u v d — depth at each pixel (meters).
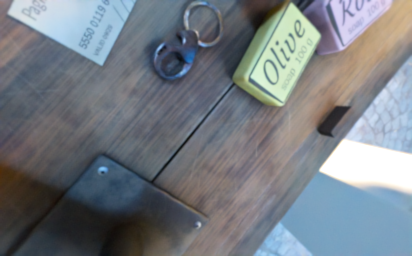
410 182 0.605
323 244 0.848
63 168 0.138
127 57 0.136
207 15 0.149
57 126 0.131
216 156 0.179
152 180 0.167
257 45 0.146
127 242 0.138
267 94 0.152
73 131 0.135
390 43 0.225
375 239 0.615
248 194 0.202
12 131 0.124
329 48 0.175
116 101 0.140
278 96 0.154
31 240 0.136
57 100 0.128
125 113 0.144
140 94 0.145
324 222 0.805
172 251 0.178
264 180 0.205
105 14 0.126
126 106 0.143
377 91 0.236
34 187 0.135
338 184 0.688
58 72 0.125
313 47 0.156
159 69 0.138
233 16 0.156
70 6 0.119
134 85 0.142
